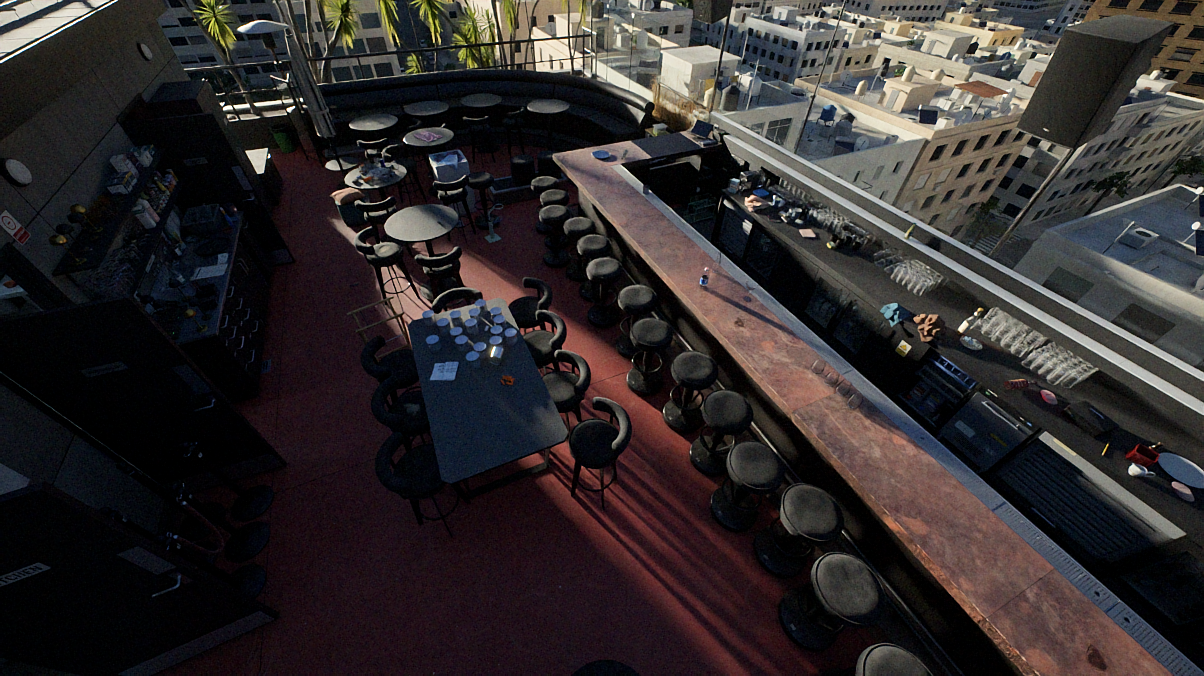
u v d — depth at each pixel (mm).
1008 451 3759
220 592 2742
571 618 3243
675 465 4128
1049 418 3443
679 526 3726
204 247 4988
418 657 3069
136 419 3222
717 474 4024
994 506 2743
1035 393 3618
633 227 5038
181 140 5002
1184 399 3170
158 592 2429
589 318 5463
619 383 4822
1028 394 3610
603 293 5241
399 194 7517
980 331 4137
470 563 3505
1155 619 3198
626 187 5738
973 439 4008
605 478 4030
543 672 3015
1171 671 2159
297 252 6542
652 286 5350
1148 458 3094
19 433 2684
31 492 1807
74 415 3029
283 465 4076
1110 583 3380
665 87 7658
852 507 3347
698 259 4600
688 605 3309
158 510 3586
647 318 4414
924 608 2999
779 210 5726
